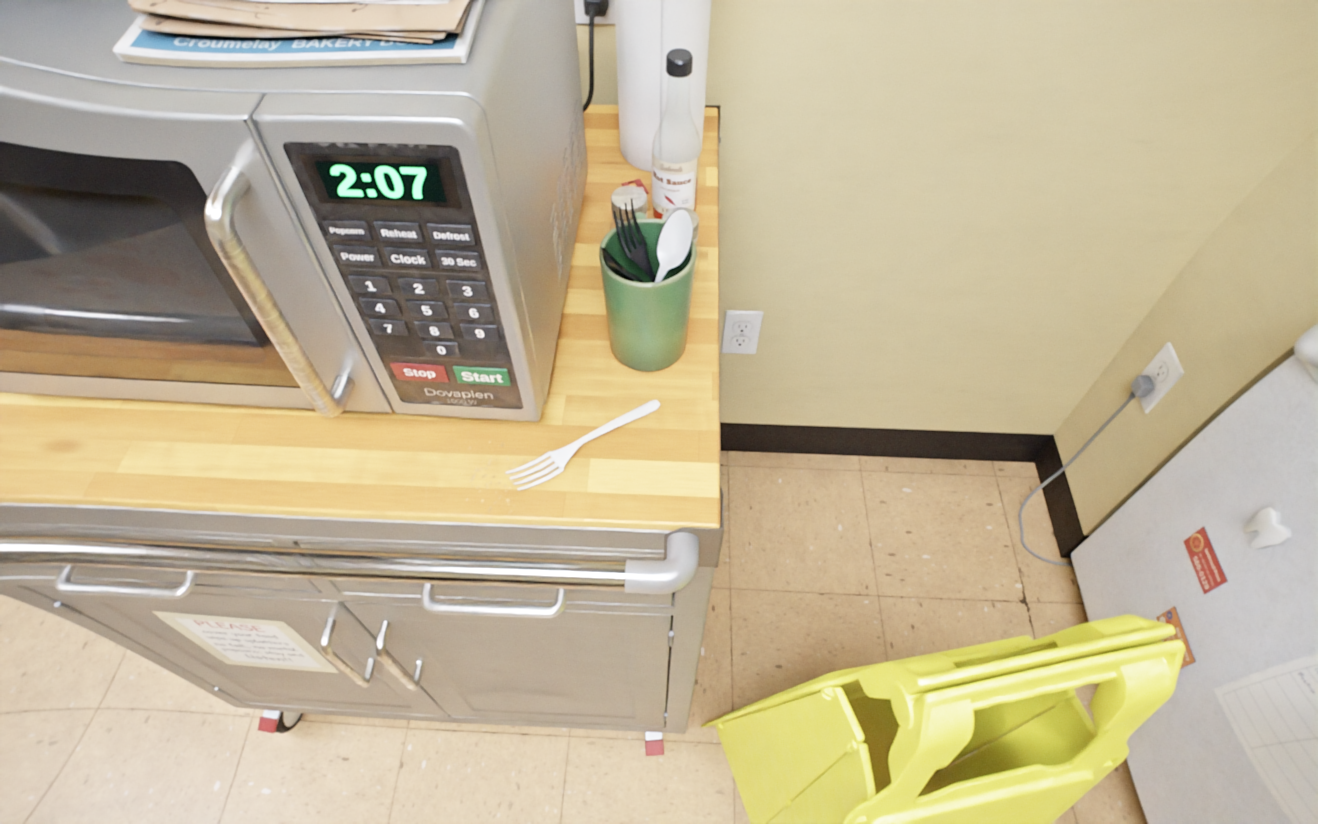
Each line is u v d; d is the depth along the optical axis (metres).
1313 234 0.987
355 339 0.559
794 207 1.143
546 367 0.649
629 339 0.657
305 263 0.493
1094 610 1.358
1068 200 1.106
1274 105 0.980
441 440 0.653
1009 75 0.949
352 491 0.623
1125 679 0.492
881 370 1.460
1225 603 1.034
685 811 1.287
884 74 0.959
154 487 0.624
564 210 0.704
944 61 0.939
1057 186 1.087
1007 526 1.602
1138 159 1.040
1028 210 1.126
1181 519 1.130
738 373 1.485
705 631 1.467
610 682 1.010
